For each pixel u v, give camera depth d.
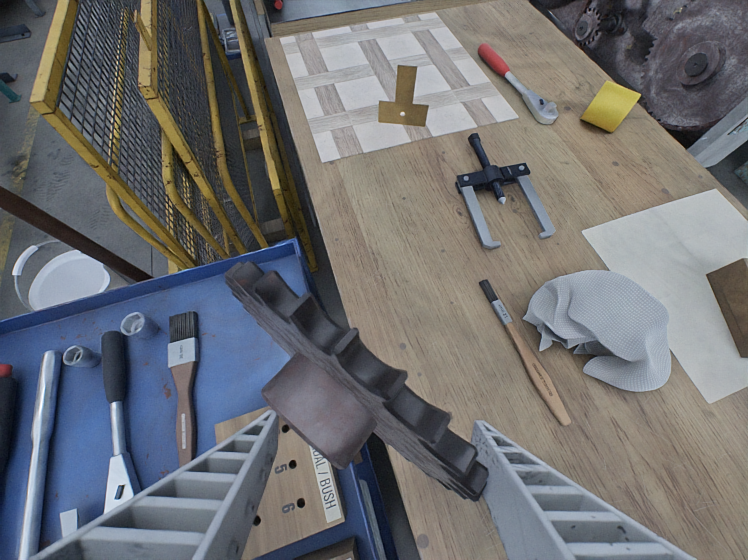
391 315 0.415
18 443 0.384
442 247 0.462
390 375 0.078
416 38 0.700
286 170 1.626
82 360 0.401
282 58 0.668
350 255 0.455
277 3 0.729
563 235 0.472
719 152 1.475
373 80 0.631
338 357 0.077
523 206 0.496
